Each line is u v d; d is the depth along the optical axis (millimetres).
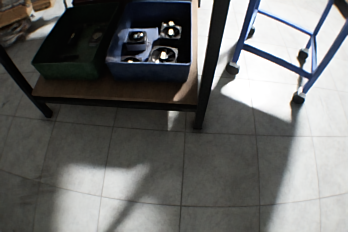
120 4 894
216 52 499
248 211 703
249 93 972
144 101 722
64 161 786
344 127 881
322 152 816
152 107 753
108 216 686
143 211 704
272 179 765
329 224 641
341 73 1080
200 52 1100
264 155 818
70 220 663
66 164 780
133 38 789
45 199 695
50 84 740
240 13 1315
